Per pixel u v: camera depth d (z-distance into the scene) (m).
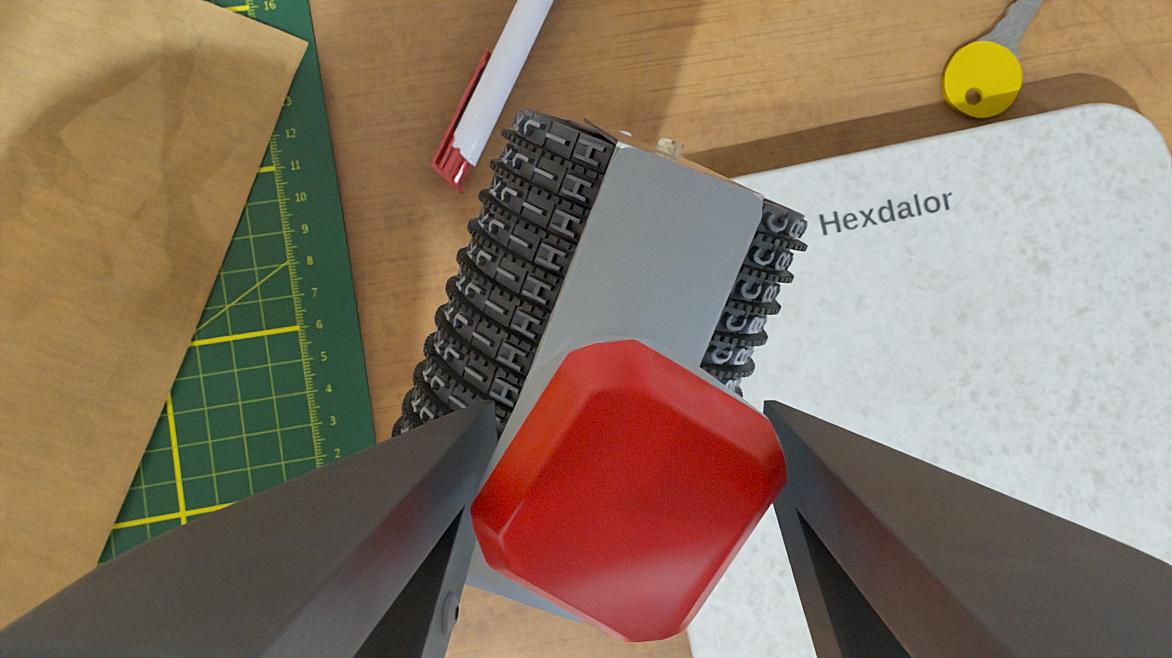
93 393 0.313
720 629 0.306
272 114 0.322
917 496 0.102
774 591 0.307
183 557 0.089
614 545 0.115
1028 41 0.338
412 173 0.326
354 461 0.115
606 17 0.332
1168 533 0.314
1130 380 0.316
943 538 0.092
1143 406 0.315
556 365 0.120
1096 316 0.316
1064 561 0.086
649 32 0.333
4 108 0.317
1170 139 0.339
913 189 0.316
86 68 0.319
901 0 0.337
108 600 0.081
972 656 0.078
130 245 0.316
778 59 0.334
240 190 0.320
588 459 0.113
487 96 0.319
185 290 0.317
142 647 0.074
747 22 0.334
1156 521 0.314
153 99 0.319
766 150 0.332
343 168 0.325
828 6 0.336
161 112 0.319
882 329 0.313
